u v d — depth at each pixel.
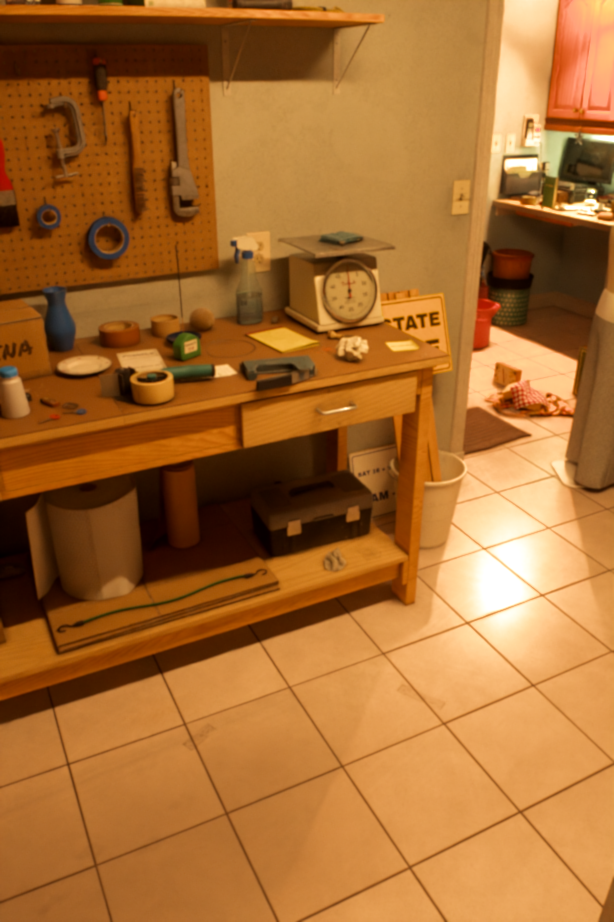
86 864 1.616
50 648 1.955
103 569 2.054
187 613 2.073
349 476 2.459
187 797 1.776
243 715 2.011
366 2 2.142
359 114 2.278
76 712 2.018
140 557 2.173
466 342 2.831
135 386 1.702
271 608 2.192
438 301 2.657
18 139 1.873
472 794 1.779
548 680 2.120
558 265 5.505
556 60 4.701
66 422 1.641
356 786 1.806
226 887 1.571
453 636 2.294
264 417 1.863
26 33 1.802
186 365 1.834
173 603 2.086
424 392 2.086
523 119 4.844
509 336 4.948
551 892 1.552
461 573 2.586
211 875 1.596
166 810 1.743
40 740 1.930
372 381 1.966
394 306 2.583
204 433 1.827
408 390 2.033
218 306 2.336
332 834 1.686
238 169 2.184
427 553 2.696
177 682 2.122
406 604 2.423
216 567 2.240
